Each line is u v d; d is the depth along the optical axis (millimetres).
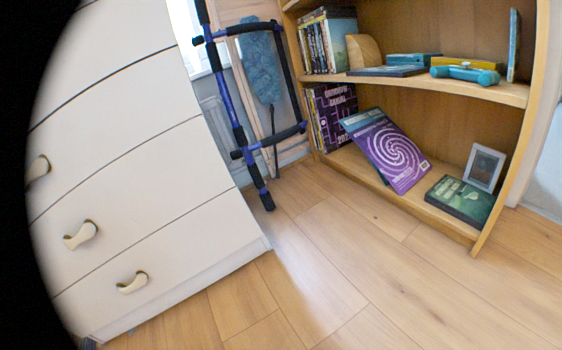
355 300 434
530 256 388
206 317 418
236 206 449
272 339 371
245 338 373
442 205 508
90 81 167
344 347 343
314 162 1015
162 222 342
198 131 335
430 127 687
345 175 860
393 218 631
